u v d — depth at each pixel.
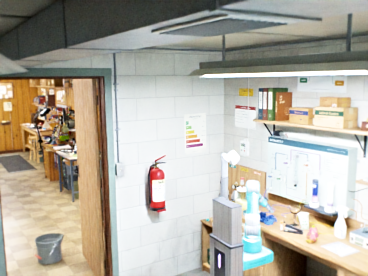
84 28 1.242
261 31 2.634
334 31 2.687
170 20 0.806
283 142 3.317
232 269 2.542
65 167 6.984
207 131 4.062
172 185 3.913
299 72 1.709
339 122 2.747
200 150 4.041
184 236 4.068
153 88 3.670
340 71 1.537
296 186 3.232
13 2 1.562
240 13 0.698
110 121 3.466
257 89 3.682
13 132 11.113
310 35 2.922
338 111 2.744
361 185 2.860
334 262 2.465
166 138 3.810
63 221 5.668
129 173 3.644
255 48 3.630
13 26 2.242
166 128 3.797
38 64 2.833
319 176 3.034
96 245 3.871
